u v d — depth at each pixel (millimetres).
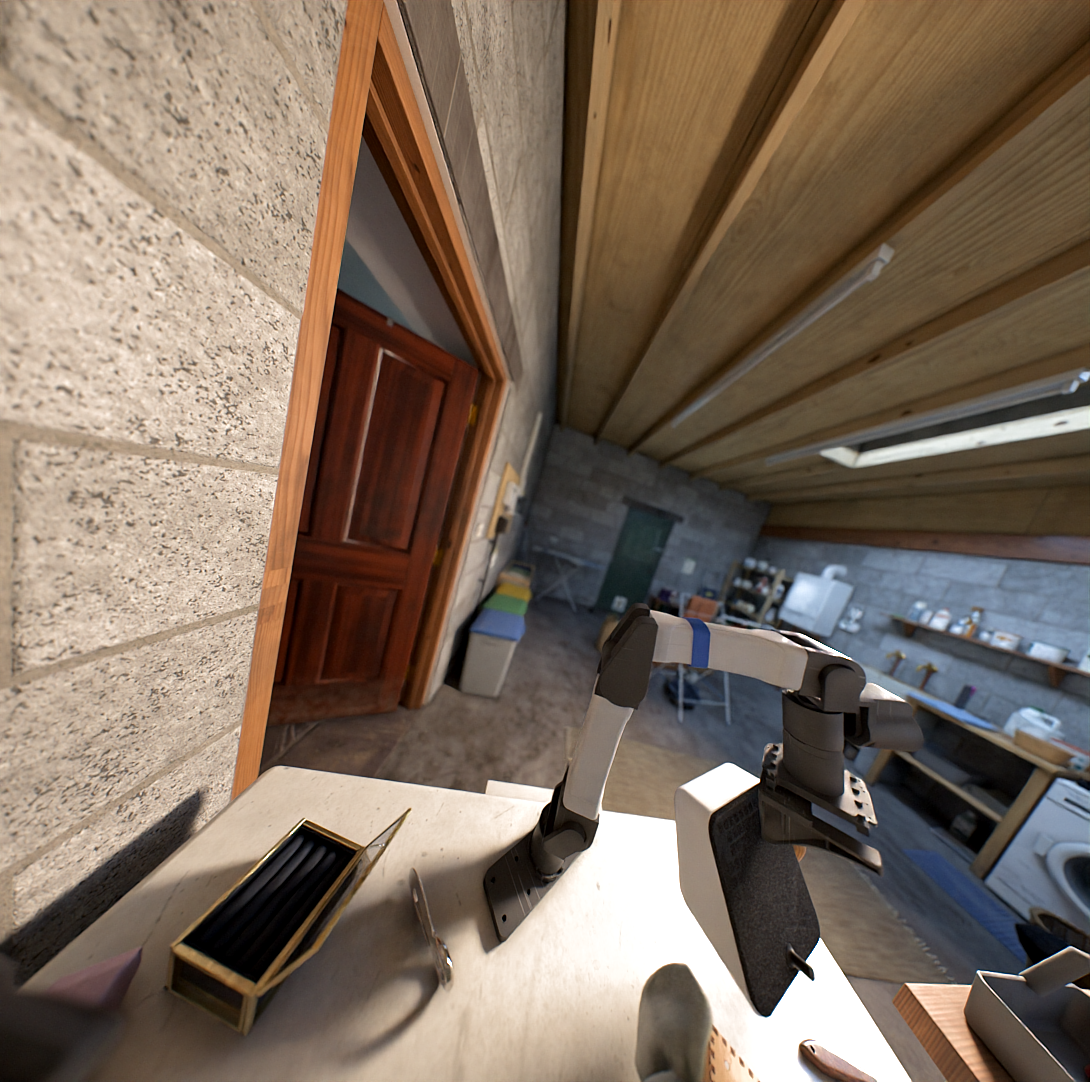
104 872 291
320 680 1155
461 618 1637
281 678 1086
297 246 292
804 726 290
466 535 1303
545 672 2117
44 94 155
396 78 363
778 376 1695
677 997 217
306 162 278
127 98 178
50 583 205
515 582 2725
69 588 214
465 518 1259
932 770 1808
